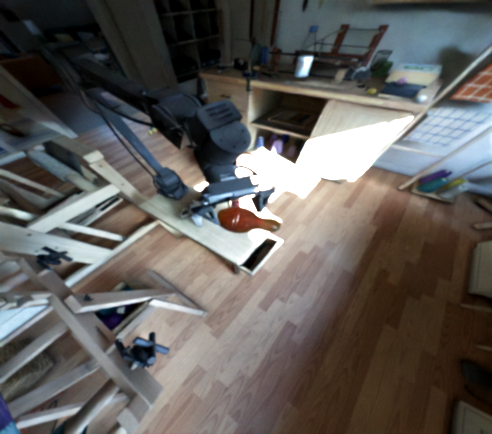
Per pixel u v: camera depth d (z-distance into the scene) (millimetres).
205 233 663
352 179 1587
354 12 998
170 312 971
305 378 787
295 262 1123
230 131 195
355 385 768
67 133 2177
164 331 917
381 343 855
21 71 2935
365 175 1614
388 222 1287
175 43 2120
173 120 214
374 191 1485
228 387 778
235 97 1335
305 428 698
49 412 542
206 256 1171
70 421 289
